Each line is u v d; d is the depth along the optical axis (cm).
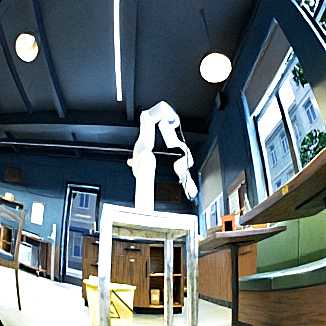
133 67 292.8
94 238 266.2
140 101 380.3
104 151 530.5
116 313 146.3
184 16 237.8
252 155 234.3
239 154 270.9
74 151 494.6
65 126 381.4
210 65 200.6
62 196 478.2
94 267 250.5
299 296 76.7
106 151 530.6
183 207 520.8
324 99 107.9
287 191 50.7
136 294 246.4
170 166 556.7
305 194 52.5
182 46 280.2
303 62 129.8
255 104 238.5
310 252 102.9
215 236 109.7
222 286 283.1
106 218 75.3
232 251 139.5
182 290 259.2
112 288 152.3
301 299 74.1
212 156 407.1
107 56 289.8
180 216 88.0
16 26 195.6
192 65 310.0
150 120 115.8
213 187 389.7
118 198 503.7
